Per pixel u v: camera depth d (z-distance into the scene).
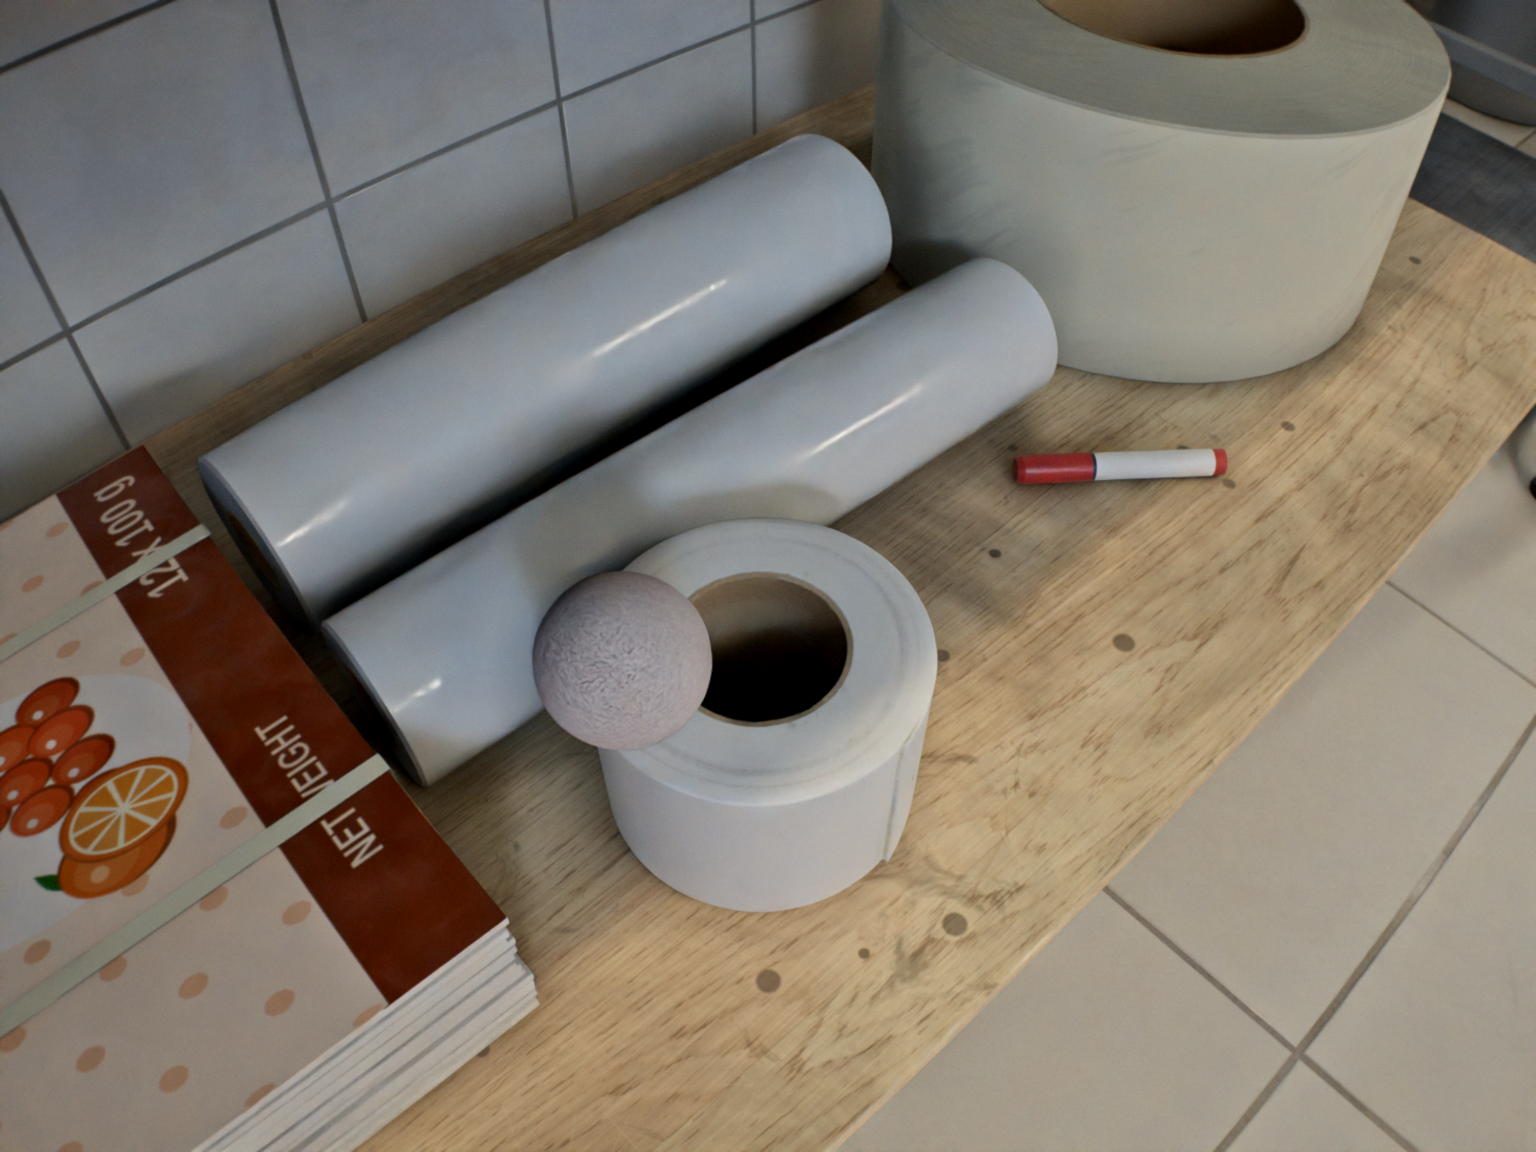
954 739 0.598
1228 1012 0.707
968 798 0.576
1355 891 0.756
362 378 0.610
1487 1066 0.673
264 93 0.699
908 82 0.734
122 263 0.701
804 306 0.745
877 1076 0.491
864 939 0.531
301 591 0.577
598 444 0.683
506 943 0.448
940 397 0.656
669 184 0.932
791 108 1.039
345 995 0.419
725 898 0.532
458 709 0.535
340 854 0.456
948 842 0.561
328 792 0.473
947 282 0.690
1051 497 0.704
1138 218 0.677
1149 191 0.661
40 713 0.499
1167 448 0.730
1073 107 0.642
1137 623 0.642
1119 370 0.767
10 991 0.416
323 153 0.755
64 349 0.706
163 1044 0.405
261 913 0.439
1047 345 0.696
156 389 0.773
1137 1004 0.714
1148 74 0.665
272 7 0.668
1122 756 0.589
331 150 0.758
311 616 0.591
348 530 0.583
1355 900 0.752
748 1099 0.485
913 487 0.710
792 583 0.528
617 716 0.430
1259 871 0.769
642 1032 0.505
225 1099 0.393
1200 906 0.754
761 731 0.477
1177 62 0.677
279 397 0.776
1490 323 0.819
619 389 0.665
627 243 0.681
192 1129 0.385
